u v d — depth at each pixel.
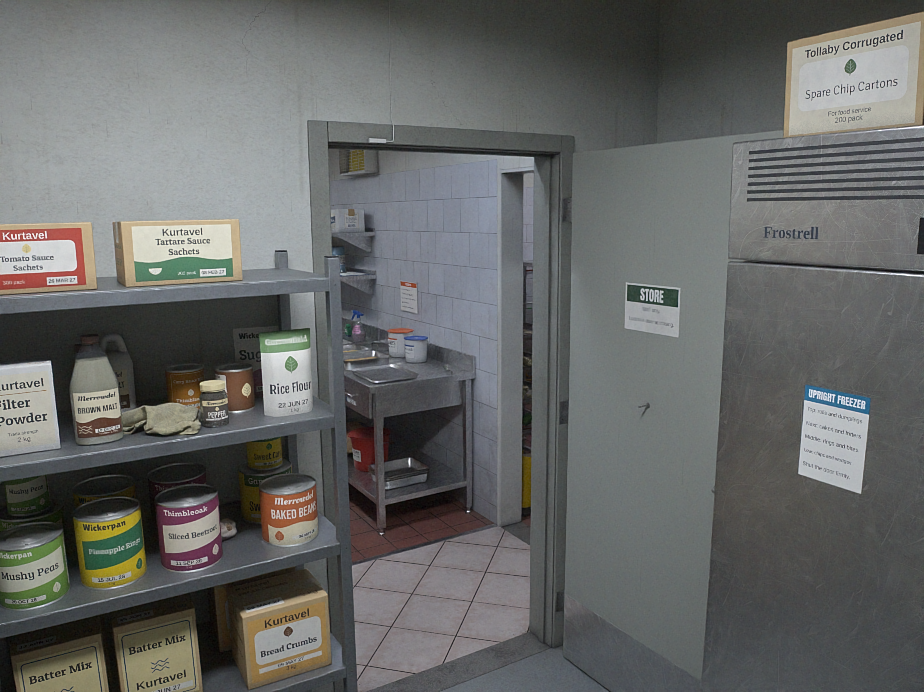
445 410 4.727
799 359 1.595
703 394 2.242
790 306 1.602
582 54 2.700
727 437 1.788
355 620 3.297
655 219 2.335
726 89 2.641
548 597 3.045
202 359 2.139
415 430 5.132
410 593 3.539
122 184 1.957
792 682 1.683
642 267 2.405
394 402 4.147
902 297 1.386
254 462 2.076
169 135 2.001
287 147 2.179
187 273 1.694
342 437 1.905
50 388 1.589
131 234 1.619
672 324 2.320
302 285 1.791
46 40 1.811
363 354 4.697
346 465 1.923
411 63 2.348
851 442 1.506
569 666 2.935
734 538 1.797
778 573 1.693
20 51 1.784
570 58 2.674
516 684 2.825
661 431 2.406
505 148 2.568
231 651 2.086
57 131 1.856
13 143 1.808
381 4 2.265
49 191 1.867
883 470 1.451
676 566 2.406
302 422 1.843
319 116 2.216
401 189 4.954
